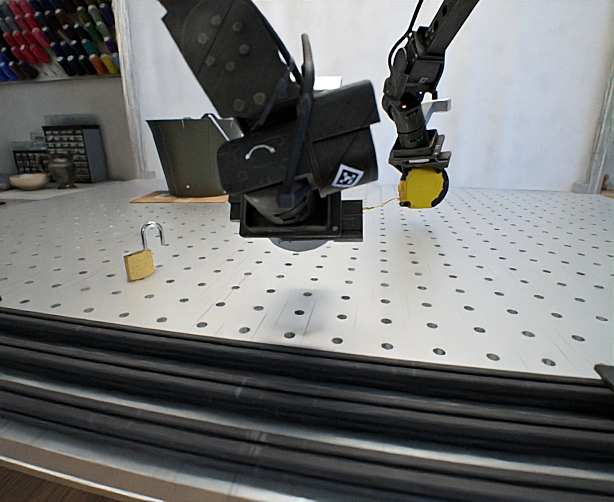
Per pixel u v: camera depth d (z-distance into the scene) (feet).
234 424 0.830
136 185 4.527
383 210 3.099
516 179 4.248
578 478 0.614
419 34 1.861
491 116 4.086
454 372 0.926
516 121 4.041
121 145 7.338
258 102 0.755
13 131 7.727
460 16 1.617
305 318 1.313
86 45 6.380
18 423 0.811
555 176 4.150
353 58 4.181
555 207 3.284
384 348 1.167
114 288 1.550
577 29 3.640
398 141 2.446
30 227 2.539
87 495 3.314
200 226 2.570
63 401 0.805
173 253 2.002
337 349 1.125
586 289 1.541
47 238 2.274
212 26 0.715
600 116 3.818
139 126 4.915
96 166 7.251
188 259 1.910
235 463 0.699
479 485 0.610
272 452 0.681
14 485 3.365
